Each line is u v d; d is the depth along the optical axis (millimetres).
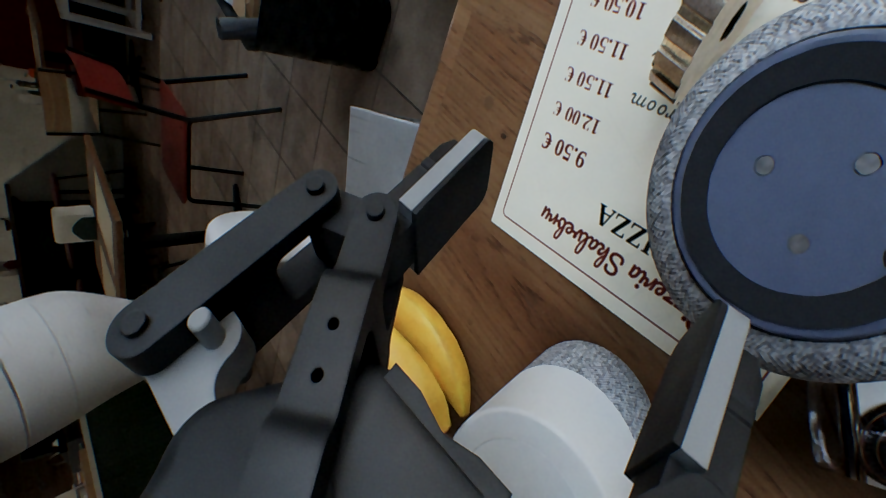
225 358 82
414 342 354
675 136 131
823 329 102
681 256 130
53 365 279
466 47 313
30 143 4257
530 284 300
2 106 3959
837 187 99
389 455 67
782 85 105
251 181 2351
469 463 67
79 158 4636
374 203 94
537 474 174
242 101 2300
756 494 218
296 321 2173
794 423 203
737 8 164
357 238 90
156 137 3723
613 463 173
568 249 275
